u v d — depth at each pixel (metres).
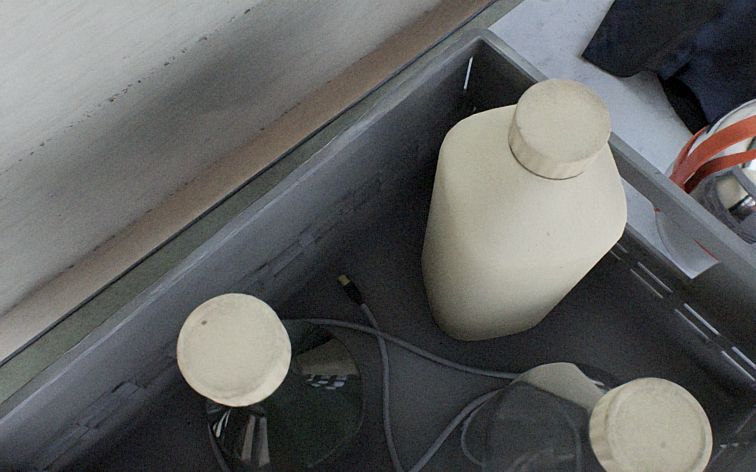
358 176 0.455
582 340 0.509
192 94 0.518
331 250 0.529
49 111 0.421
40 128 0.425
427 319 0.515
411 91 0.409
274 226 0.414
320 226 0.471
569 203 0.316
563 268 0.350
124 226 0.573
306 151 0.583
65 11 0.381
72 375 0.355
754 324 0.409
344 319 0.514
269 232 0.415
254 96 0.571
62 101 0.422
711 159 0.443
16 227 0.490
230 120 0.571
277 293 0.511
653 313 0.498
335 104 0.692
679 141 0.587
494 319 0.440
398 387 0.496
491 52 0.425
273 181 0.572
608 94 0.604
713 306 0.430
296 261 0.492
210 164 0.595
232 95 0.551
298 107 0.651
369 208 0.523
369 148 0.433
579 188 0.314
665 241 0.515
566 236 0.327
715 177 0.438
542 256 0.332
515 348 0.507
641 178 0.393
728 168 0.431
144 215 0.581
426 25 0.705
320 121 0.695
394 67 0.720
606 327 0.513
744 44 0.600
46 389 0.345
